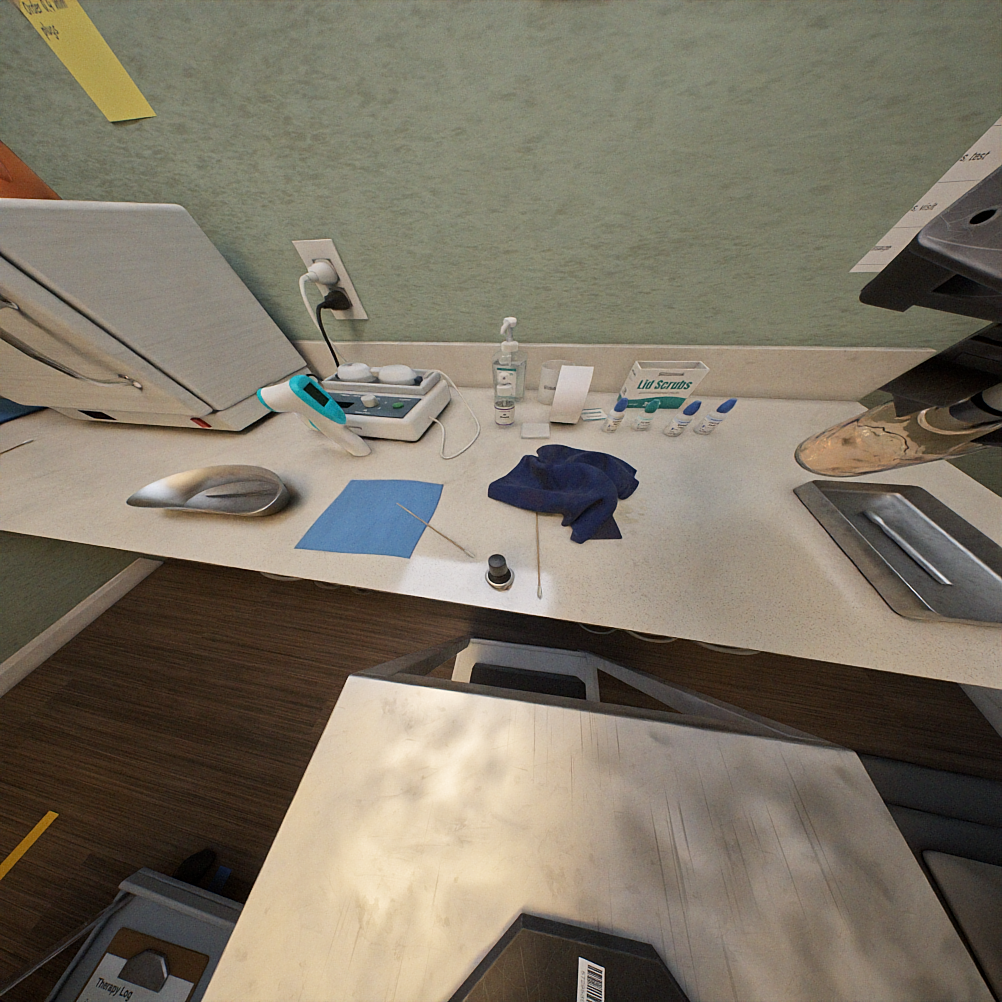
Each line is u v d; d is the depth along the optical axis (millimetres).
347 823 187
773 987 142
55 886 617
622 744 210
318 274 381
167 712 837
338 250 378
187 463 401
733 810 185
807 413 432
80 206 262
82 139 314
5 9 245
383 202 325
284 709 831
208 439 447
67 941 451
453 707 230
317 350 522
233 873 620
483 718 224
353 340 508
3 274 232
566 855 174
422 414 397
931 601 220
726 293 356
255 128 287
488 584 249
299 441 432
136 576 1147
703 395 484
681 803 188
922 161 245
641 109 242
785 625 215
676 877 167
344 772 205
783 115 235
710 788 192
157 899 517
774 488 320
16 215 232
